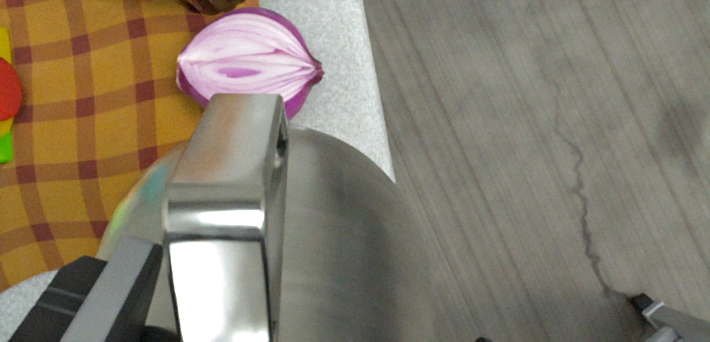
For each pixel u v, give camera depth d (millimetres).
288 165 161
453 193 1301
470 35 1318
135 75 446
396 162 1313
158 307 129
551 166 1290
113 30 450
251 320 100
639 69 1288
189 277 94
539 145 1294
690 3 1289
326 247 144
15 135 450
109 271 106
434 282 1293
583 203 1281
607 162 1282
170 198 91
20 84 451
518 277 1281
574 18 1304
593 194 1280
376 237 156
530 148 1295
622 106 1286
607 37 1297
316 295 132
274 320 118
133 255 111
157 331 124
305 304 130
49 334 95
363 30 443
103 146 446
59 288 104
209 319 99
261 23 385
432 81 1318
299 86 392
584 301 1269
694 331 984
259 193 92
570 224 1280
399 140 1315
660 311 1148
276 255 133
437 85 1316
